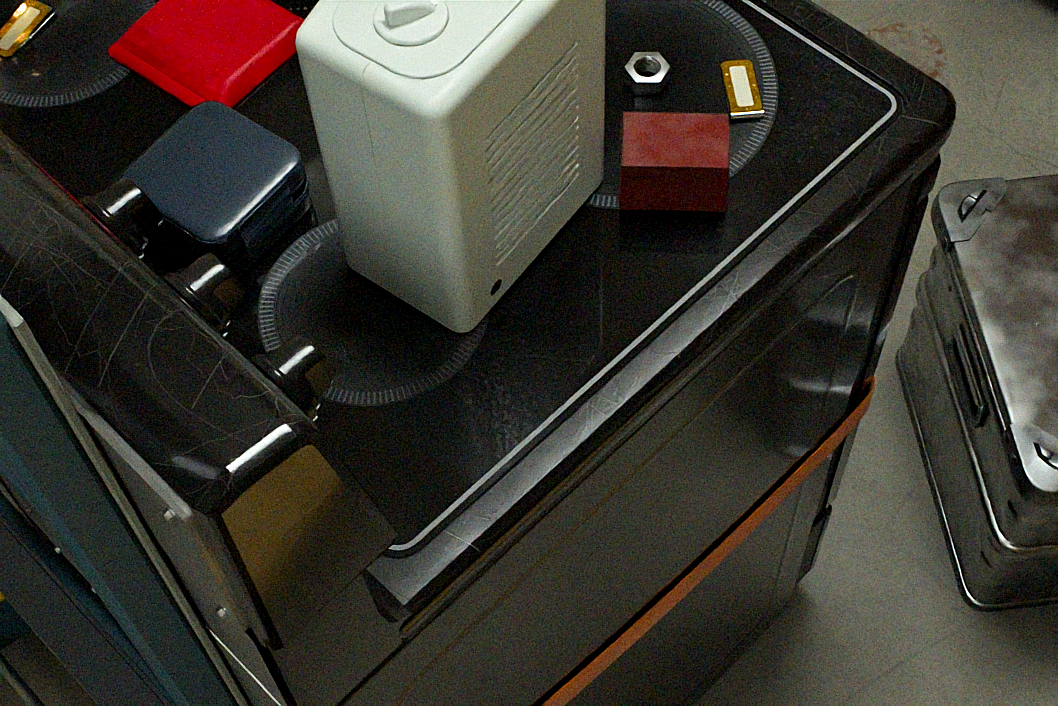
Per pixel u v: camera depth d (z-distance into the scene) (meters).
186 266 1.084
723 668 1.797
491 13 0.876
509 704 1.217
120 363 0.714
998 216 1.764
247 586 0.745
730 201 1.093
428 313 1.043
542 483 0.980
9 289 0.742
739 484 1.323
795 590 1.904
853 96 1.139
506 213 0.987
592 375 1.022
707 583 1.466
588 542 1.107
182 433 0.693
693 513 1.271
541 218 1.041
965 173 2.233
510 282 1.053
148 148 1.080
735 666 1.856
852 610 1.887
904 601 1.890
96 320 0.728
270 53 1.171
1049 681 1.829
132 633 0.897
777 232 1.074
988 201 1.772
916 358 1.981
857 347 1.331
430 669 1.020
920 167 1.153
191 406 0.701
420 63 0.858
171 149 1.074
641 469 1.090
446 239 0.946
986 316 1.693
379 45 0.867
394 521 0.972
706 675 1.746
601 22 0.959
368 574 0.950
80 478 0.754
